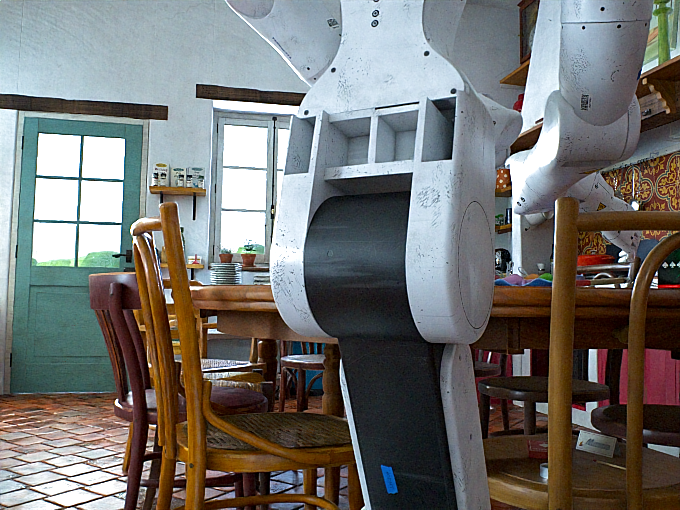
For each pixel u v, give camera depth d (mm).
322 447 1171
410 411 666
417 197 583
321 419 1440
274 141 5422
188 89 5013
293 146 683
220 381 2112
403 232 580
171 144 4951
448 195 569
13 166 4675
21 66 4736
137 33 4953
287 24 866
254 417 1451
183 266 1084
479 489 729
